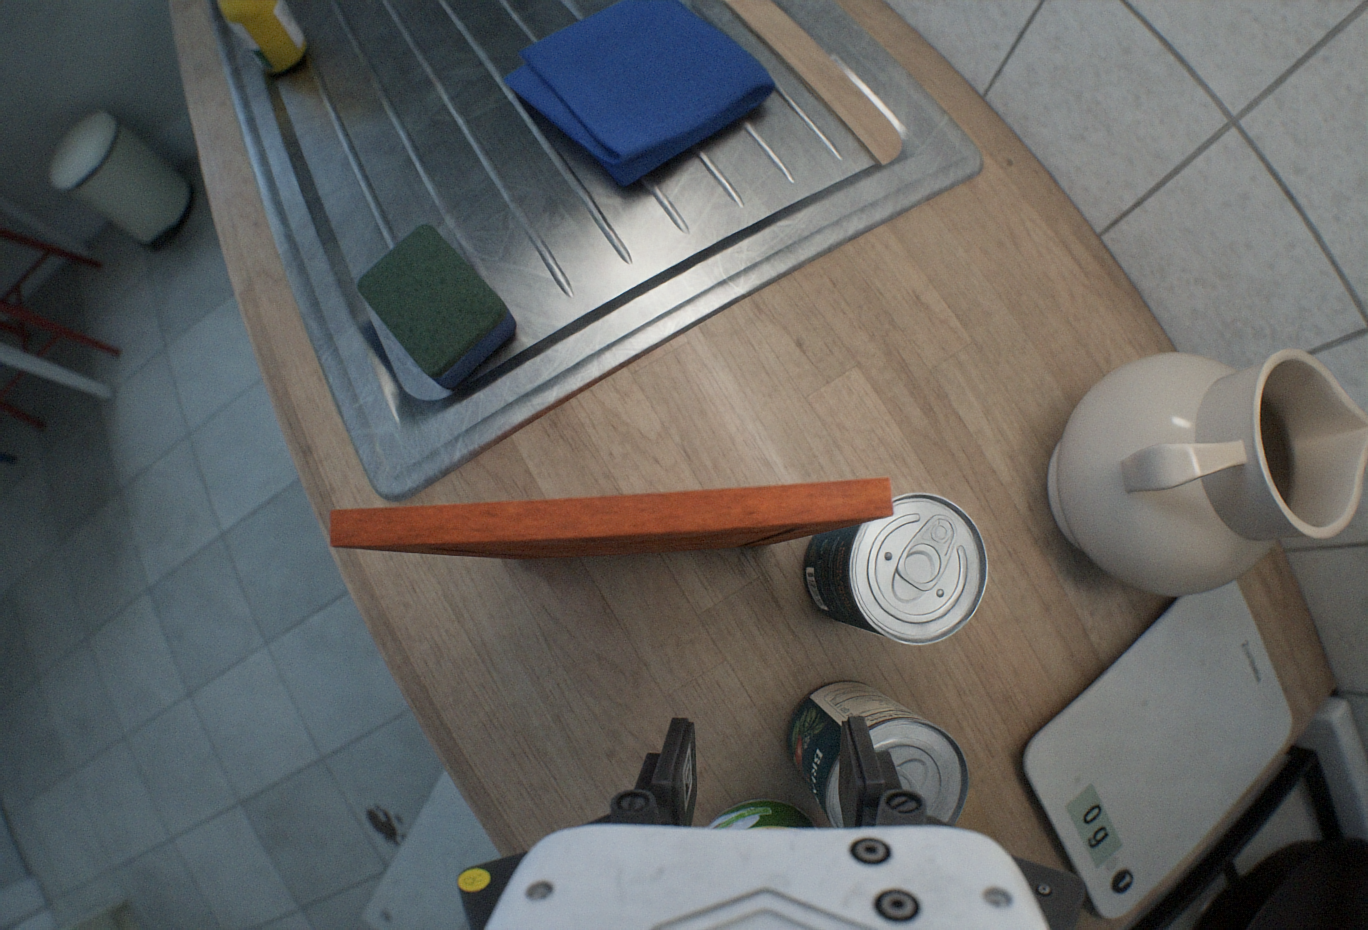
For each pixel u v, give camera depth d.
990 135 0.405
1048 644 0.334
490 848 1.102
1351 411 0.192
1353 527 0.274
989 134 0.405
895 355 0.369
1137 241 0.357
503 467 0.356
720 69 0.387
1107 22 0.277
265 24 0.372
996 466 0.356
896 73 0.412
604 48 0.398
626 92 0.389
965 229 0.388
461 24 0.430
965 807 0.307
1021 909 0.076
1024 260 0.384
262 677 1.176
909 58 0.420
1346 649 0.303
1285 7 0.178
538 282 0.383
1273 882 0.261
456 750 0.324
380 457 0.354
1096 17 0.281
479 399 0.362
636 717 0.329
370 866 1.098
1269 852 0.332
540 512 0.148
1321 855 0.288
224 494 1.257
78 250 1.341
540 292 0.382
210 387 1.309
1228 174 0.264
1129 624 0.335
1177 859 0.286
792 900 0.087
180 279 1.371
